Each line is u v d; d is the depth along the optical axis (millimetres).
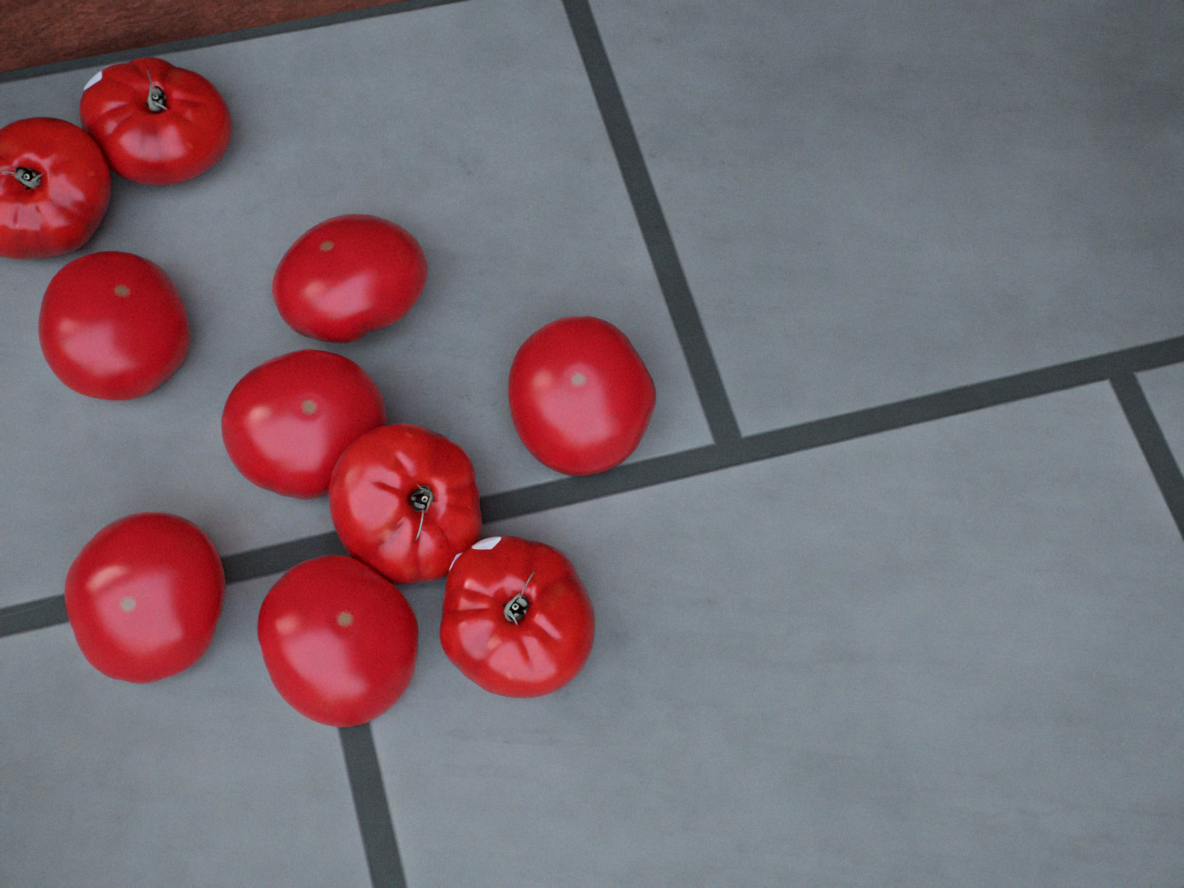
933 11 1215
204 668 963
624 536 1015
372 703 916
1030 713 980
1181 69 1204
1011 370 1084
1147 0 1232
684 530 1020
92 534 996
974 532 1031
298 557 997
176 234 1092
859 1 1215
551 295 1088
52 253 1055
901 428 1060
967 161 1156
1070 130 1174
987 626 1003
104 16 1118
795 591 1006
